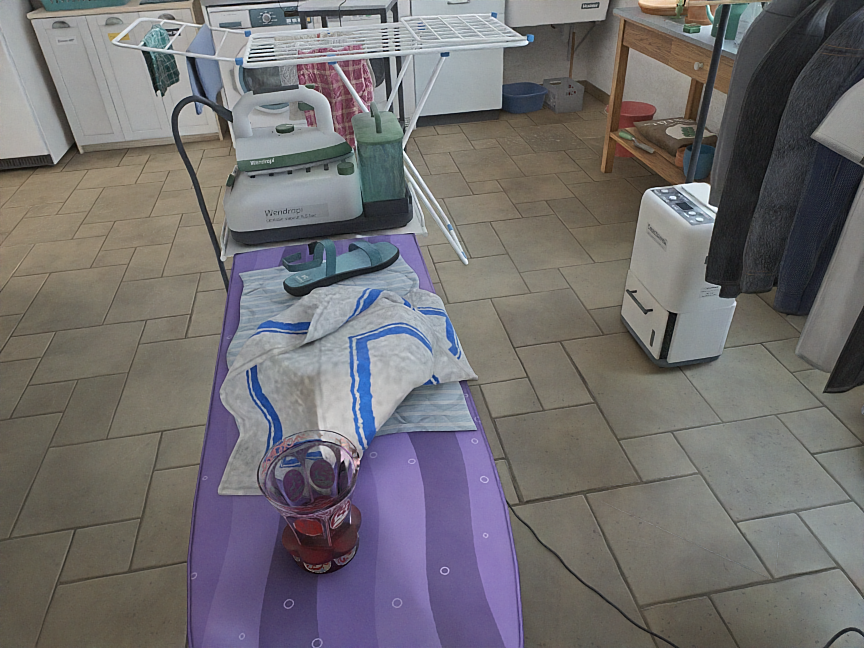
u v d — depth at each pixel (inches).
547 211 126.20
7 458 76.18
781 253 56.61
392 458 31.84
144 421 80.56
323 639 24.33
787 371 83.56
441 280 106.08
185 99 48.74
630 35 121.71
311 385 29.92
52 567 63.50
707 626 55.89
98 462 75.04
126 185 146.45
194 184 53.01
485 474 30.97
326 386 29.65
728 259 61.81
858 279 49.99
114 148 167.29
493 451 73.97
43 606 60.04
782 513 65.38
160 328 97.68
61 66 152.86
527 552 62.75
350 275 46.23
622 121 143.04
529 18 161.70
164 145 168.69
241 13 146.34
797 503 66.25
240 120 49.73
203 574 27.03
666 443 73.91
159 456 75.44
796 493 67.31
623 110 150.73
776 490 67.73
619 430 75.93
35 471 74.27
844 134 43.49
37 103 151.52
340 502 24.13
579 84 177.39
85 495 70.98
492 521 28.65
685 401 79.61
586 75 193.28
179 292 106.24
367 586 26.09
